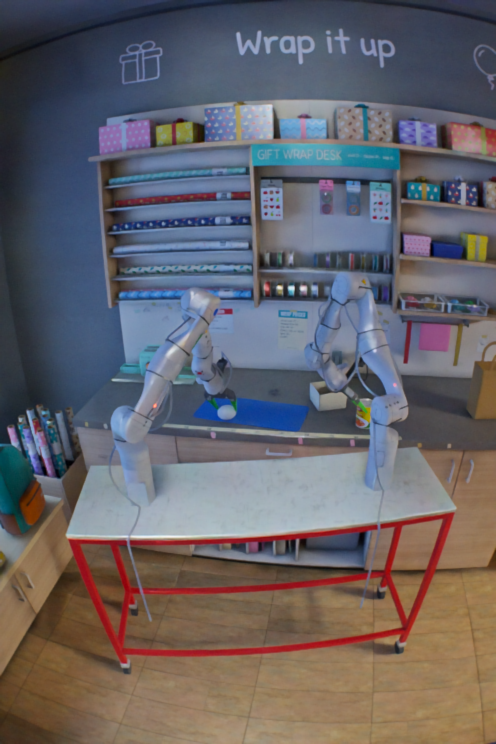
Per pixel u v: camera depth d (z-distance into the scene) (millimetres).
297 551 2165
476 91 1660
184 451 1989
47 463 2295
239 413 2019
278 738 1359
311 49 1747
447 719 1305
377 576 1959
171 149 1858
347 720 1409
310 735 1360
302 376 2360
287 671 1687
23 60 1935
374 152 1708
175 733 1385
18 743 1204
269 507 1421
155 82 1940
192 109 1954
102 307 2519
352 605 2018
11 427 2287
